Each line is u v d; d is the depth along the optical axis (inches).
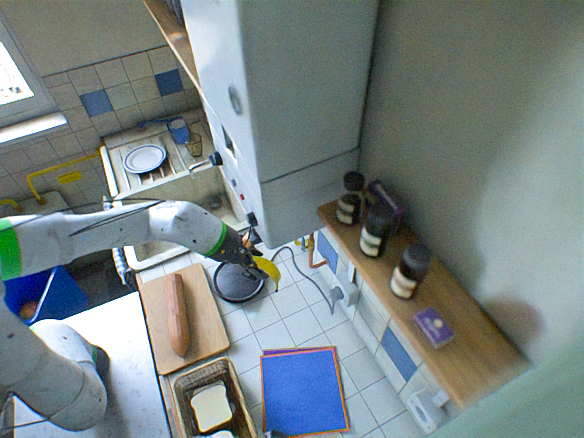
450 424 6.55
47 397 28.26
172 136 72.63
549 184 15.77
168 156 68.58
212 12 21.36
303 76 21.80
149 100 72.36
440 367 20.54
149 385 42.53
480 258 21.38
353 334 45.63
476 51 16.63
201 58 28.87
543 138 15.26
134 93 70.06
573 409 2.82
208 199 70.60
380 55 22.88
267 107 22.19
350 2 19.82
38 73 64.10
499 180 18.13
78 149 72.61
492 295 21.58
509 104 16.12
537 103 14.94
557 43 13.40
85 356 36.65
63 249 30.16
